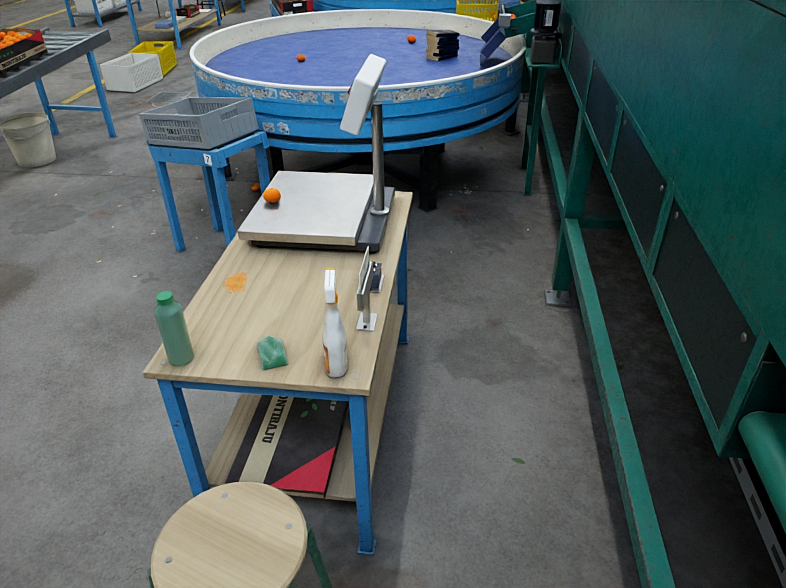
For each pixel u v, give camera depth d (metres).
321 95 3.074
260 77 3.652
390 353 2.439
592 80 2.378
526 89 5.702
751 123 1.010
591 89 2.387
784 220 0.888
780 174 0.907
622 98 1.878
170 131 3.034
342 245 2.053
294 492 1.900
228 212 3.110
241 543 1.313
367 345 1.668
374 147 2.056
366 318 1.734
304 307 1.818
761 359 0.934
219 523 1.355
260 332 1.722
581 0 2.710
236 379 1.564
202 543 1.315
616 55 1.988
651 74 1.588
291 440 2.025
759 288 0.950
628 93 1.808
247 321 1.765
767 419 0.966
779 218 0.903
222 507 1.389
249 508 1.386
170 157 3.142
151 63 6.319
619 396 1.858
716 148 1.146
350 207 2.167
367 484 1.769
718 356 1.092
